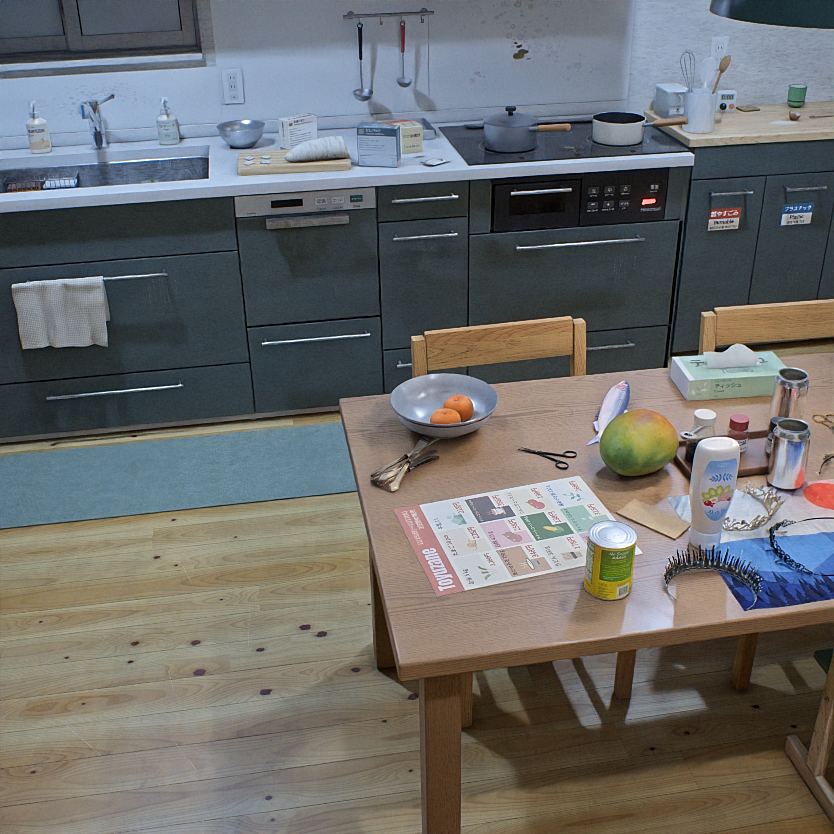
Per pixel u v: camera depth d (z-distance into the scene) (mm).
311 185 3192
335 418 3599
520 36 3711
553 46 3748
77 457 3392
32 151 3534
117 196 3108
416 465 1980
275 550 2931
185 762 2253
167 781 2207
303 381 3540
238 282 3330
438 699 1615
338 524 3037
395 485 1912
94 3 3489
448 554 1739
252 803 2152
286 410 3607
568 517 1827
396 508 1864
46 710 2396
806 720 2323
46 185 3491
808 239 3803
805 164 3656
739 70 3909
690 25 3796
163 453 3405
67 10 3479
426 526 1811
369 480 1948
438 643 1547
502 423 2128
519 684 2445
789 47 3897
